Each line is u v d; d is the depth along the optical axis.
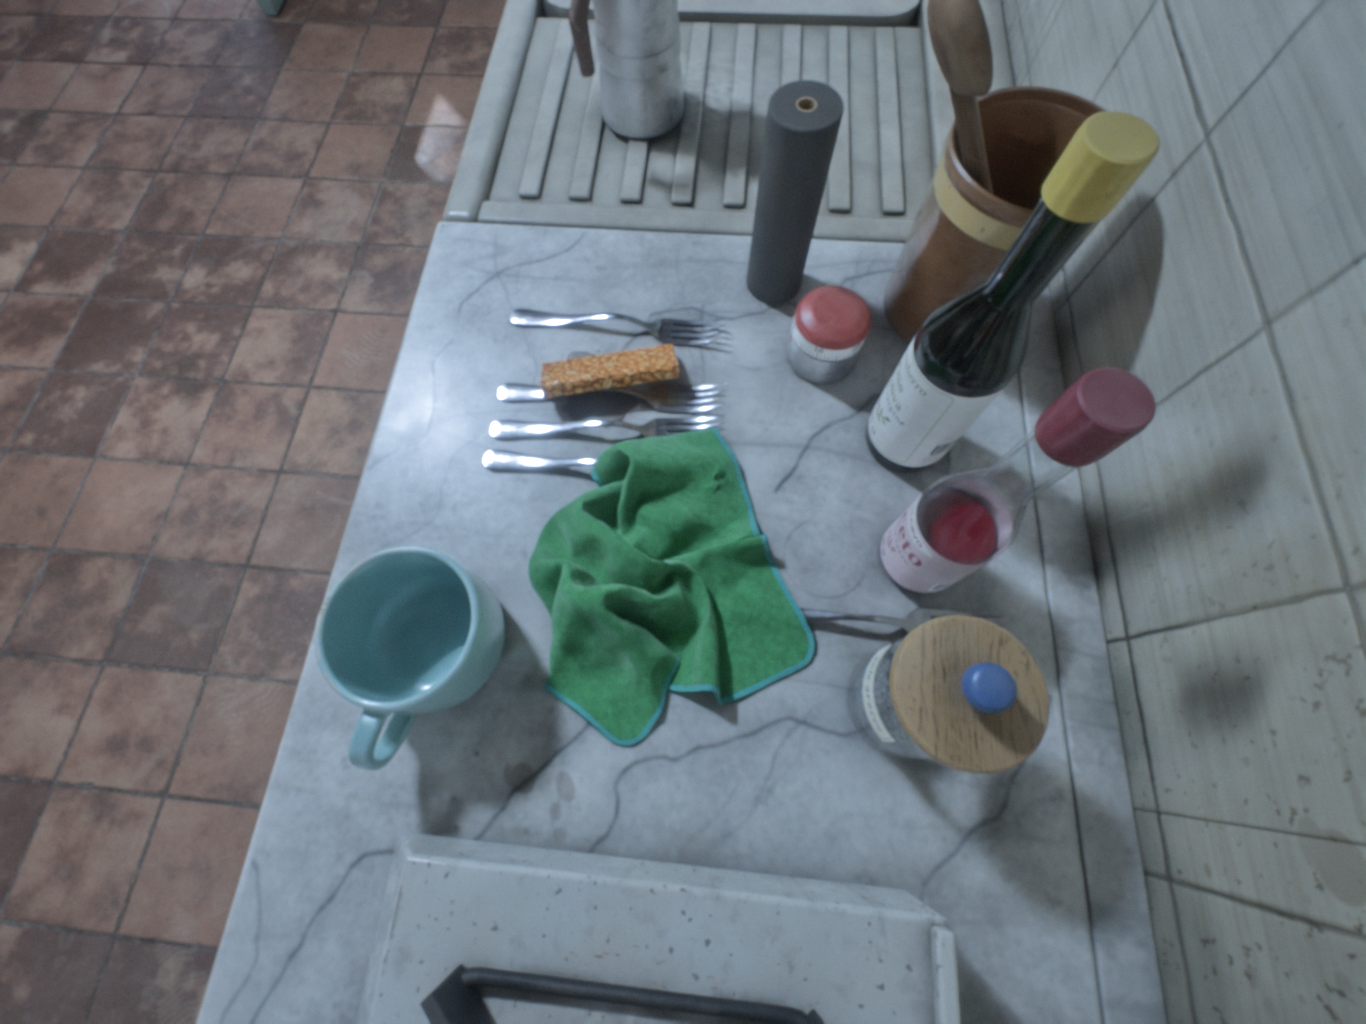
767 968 0.311
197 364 1.627
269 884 0.401
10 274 1.763
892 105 0.654
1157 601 0.396
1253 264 0.344
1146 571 0.408
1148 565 0.406
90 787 1.255
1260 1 0.353
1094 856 0.392
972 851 0.395
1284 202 0.327
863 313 0.477
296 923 0.392
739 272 0.572
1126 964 0.371
